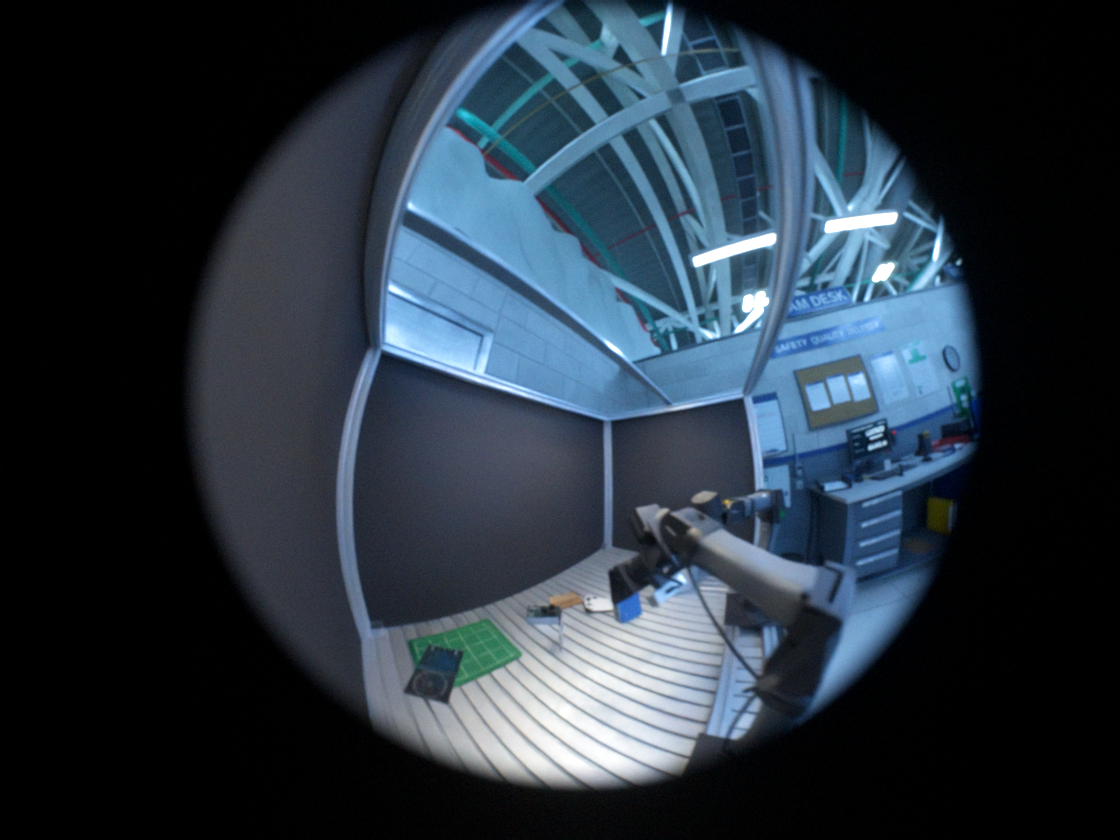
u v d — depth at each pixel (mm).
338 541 182
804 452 1047
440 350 753
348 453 284
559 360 1437
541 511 796
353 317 210
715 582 510
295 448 89
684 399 1974
